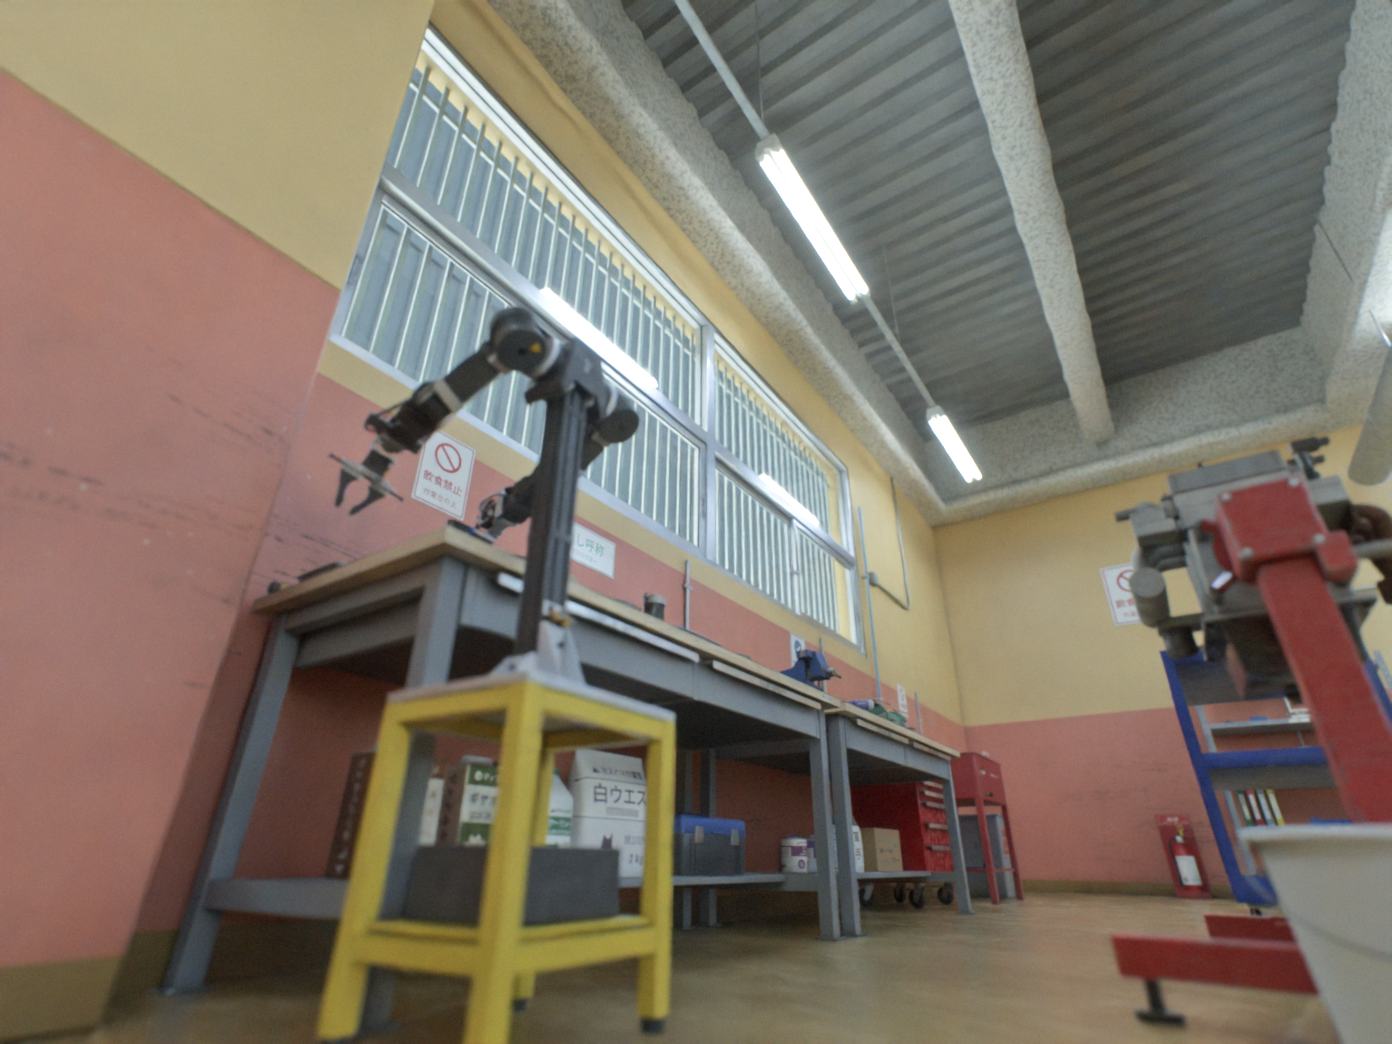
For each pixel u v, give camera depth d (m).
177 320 1.365
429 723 1.119
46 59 1.296
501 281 2.800
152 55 1.460
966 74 4.430
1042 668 6.781
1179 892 5.435
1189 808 5.742
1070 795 6.250
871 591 5.600
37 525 1.114
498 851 0.857
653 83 4.156
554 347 1.379
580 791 1.915
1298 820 5.353
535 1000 1.236
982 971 1.607
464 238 2.636
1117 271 5.885
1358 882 0.854
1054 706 6.596
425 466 2.204
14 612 1.067
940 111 4.647
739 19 4.106
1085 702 6.460
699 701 1.977
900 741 3.207
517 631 1.219
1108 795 6.088
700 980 1.456
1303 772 2.069
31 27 1.289
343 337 2.136
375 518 2.009
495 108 3.051
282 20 1.756
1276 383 6.340
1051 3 4.028
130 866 1.104
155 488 1.261
